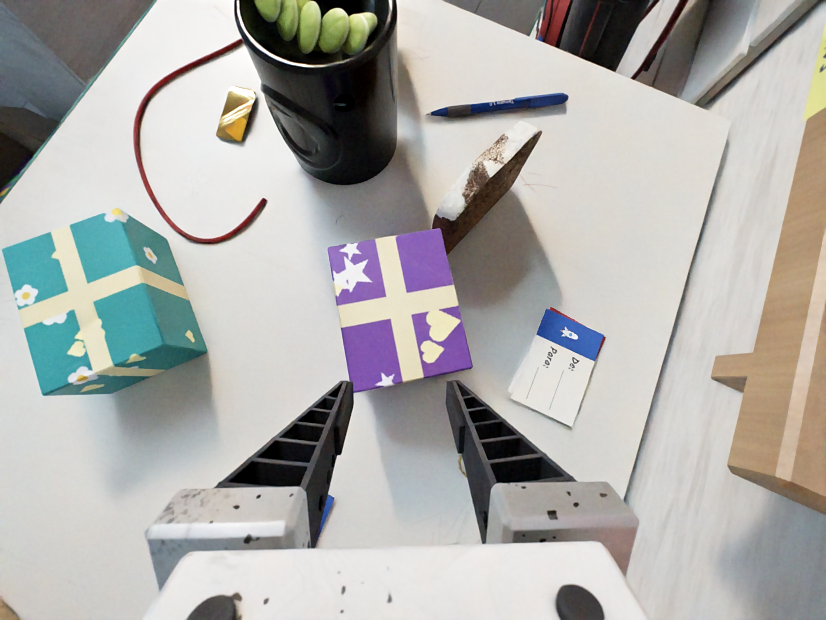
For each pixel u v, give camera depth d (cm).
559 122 34.5
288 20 21.0
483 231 31.8
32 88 108.3
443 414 28.5
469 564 5.4
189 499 6.9
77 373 22.3
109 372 23.2
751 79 37.7
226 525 6.4
